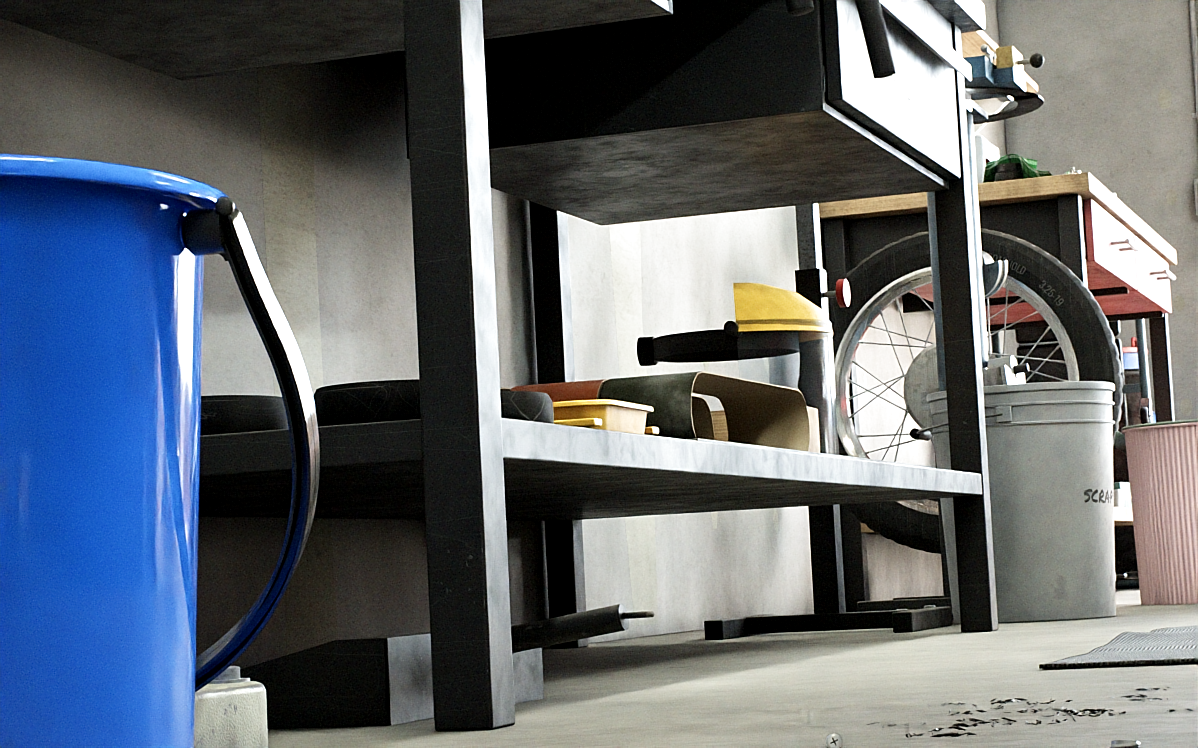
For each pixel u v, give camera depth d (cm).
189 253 98.2
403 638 182.1
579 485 229.3
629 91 284.6
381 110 318.3
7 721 89.1
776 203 345.2
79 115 248.4
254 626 106.0
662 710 180.8
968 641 299.2
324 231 299.7
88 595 91.4
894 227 527.8
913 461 599.5
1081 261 508.6
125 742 92.7
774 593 475.1
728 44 280.7
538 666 207.3
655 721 167.6
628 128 284.4
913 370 482.1
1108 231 535.8
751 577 461.1
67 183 91.4
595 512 325.9
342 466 172.6
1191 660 211.2
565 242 363.9
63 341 91.0
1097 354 470.3
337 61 306.8
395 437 171.1
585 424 206.2
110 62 254.9
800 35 277.7
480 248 171.4
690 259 439.9
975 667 226.3
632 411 216.4
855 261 530.4
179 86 268.3
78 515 91.2
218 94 276.6
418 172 171.4
